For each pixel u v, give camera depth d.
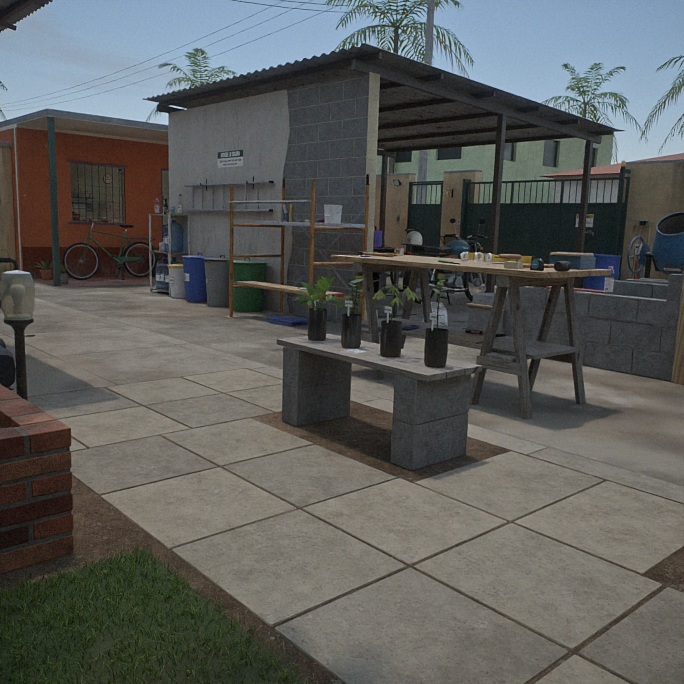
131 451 3.211
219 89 9.035
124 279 12.347
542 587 2.107
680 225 7.587
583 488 2.938
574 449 3.478
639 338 5.330
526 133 10.749
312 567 2.179
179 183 10.140
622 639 1.853
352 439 3.516
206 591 2.027
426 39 16.340
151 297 9.670
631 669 1.728
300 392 3.688
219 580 2.082
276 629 1.842
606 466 3.239
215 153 9.345
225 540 2.344
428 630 1.860
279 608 1.941
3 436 2.061
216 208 9.444
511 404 4.341
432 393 3.106
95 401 4.070
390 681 1.647
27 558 2.137
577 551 2.353
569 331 4.406
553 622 1.920
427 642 1.806
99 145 12.346
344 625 1.870
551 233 12.160
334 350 3.492
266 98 8.389
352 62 6.960
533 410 4.213
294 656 1.736
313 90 7.737
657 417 4.150
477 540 2.409
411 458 3.085
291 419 3.736
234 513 2.565
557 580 2.152
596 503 2.777
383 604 1.980
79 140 12.104
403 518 2.568
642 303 5.289
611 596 2.070
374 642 1.798
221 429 3.596
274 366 5.258
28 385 4.418
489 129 10.456
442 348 3.121
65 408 3.900
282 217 7.844
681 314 5.055
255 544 2.322
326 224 7.147
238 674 1.655
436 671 1.690
